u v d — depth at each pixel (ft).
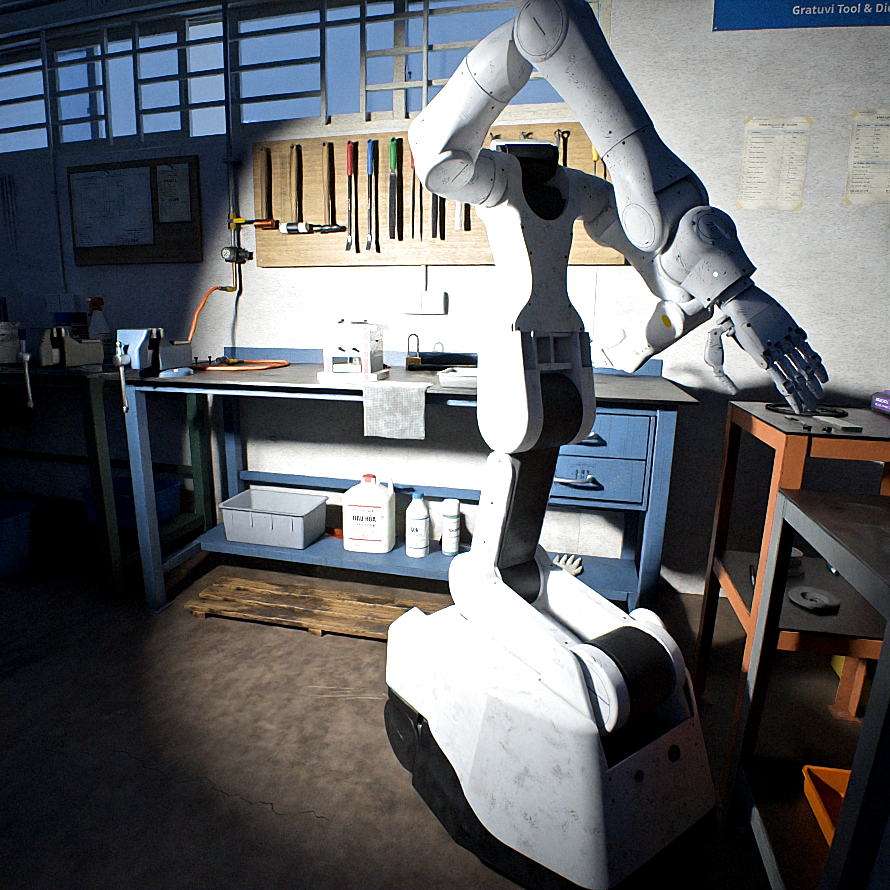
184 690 5.159
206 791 4.031
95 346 6.398
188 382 5.615
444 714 3.617
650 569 5.098
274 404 8.001
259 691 5.184
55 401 8.910
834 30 5.597
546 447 3.774
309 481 7.829
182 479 8.635
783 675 5.484
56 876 3.308
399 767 4.321
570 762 3.062
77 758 4.277
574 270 6.716
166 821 3.759
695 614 6.682
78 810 3.802
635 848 3.092
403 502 7.855
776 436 3.532
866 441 3.258
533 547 4.196
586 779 3.022
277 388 5.598
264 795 4.018
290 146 6.902
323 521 7.586
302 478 7.845
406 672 3.917
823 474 6.536
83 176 7.872
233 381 5.494
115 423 8.716
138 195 7.729
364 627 6.056
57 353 5.968
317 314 7.574
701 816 3.422
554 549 7.494
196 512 8.304
